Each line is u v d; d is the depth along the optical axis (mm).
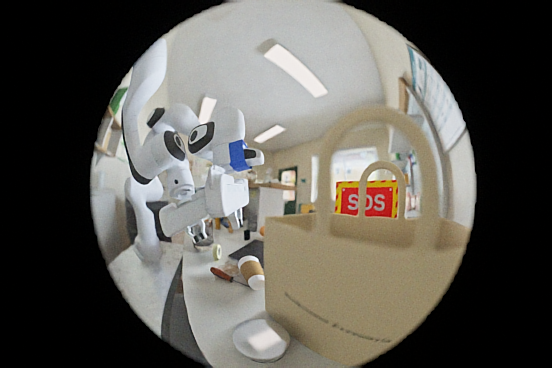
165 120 230
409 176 841
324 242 78
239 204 253
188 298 93
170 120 217
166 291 103
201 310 81
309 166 3606
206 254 310
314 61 849
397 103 614
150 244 204
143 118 485
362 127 2235
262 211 710
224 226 706
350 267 56
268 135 3322
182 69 525
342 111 1894
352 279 52
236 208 229
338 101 1627
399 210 111
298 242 100
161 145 133
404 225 98
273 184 750
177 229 186
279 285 113
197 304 91
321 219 84
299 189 3820
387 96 828
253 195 1102
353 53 491
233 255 345
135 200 162
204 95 1371
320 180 88
